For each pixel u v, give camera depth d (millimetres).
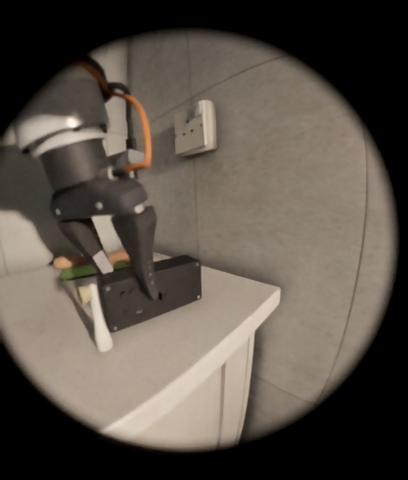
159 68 422
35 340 179
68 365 150
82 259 343
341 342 244
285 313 308
